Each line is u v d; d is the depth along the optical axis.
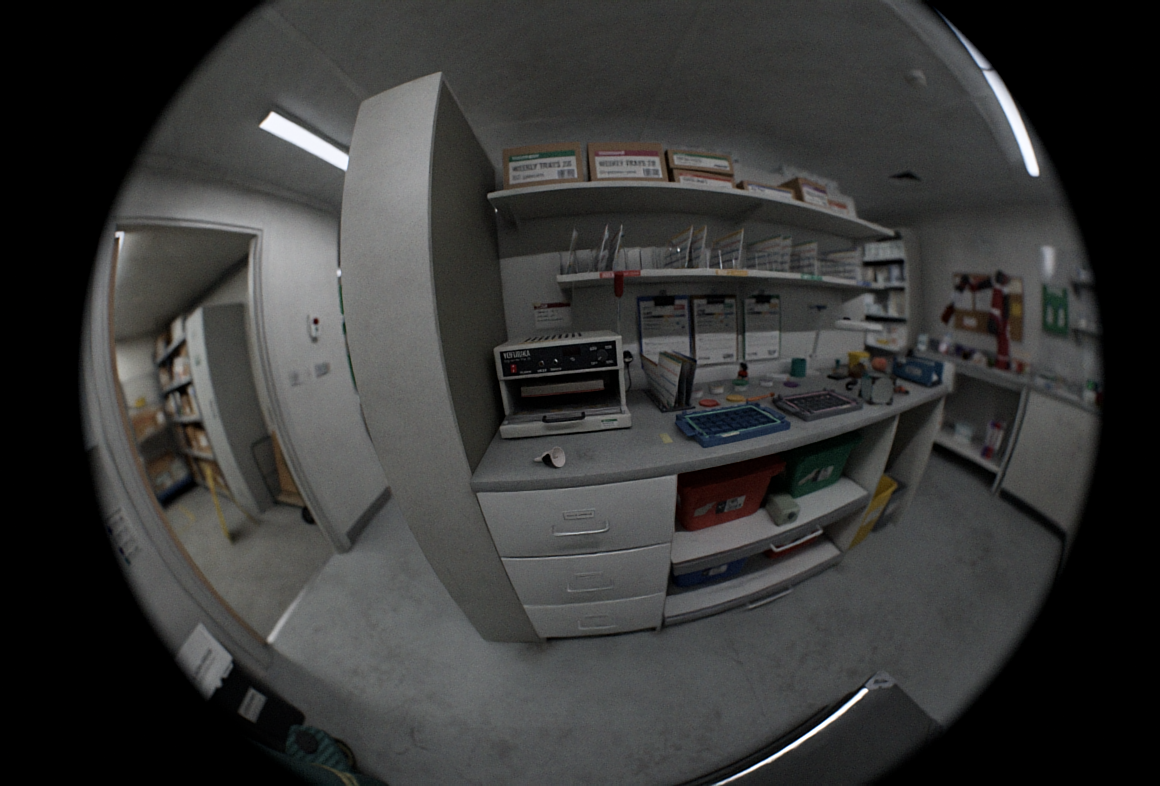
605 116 1.039
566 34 0.473
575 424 0.826
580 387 0.878
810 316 1.245
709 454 0.647
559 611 0.751
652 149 0.816
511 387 0.965
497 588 0.726
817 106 0.659
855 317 1.278
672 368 0.995
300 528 1.276
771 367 1.258
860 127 0.665
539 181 0.821
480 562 0.693
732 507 0.867
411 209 0.473
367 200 0.453
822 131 0.847
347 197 0.442
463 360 0.687
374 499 1.674
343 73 0.323
